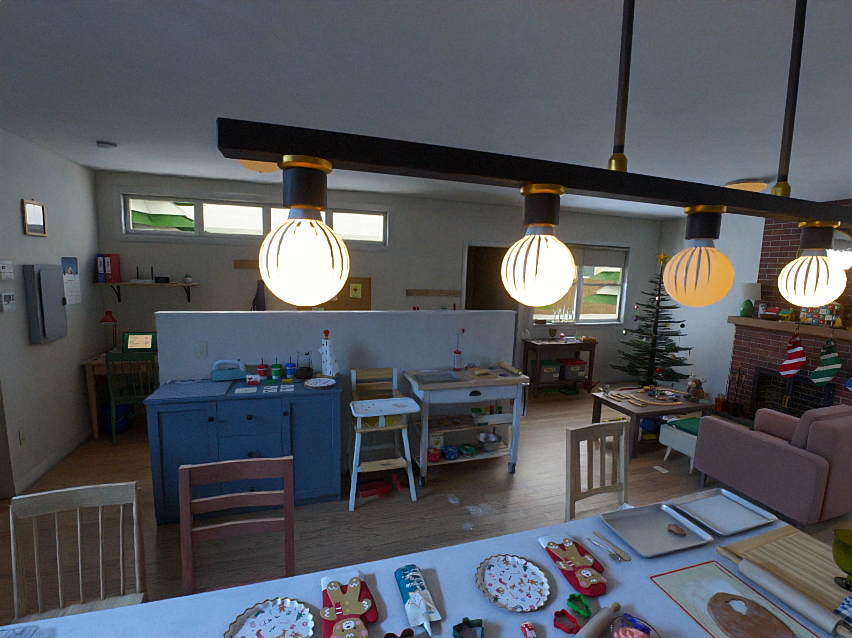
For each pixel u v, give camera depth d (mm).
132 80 1883
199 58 1671
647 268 6141
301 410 2660
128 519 2531
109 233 3933
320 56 1641
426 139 2679
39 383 2985
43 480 2921
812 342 4018
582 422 4509
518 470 3372
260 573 2136
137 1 1295
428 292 4997
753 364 4583
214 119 2397
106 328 4033
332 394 2703
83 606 1365
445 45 1534
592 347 5520
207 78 1857
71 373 3418
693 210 496
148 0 1291
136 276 4057
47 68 1760
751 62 1546
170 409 2402
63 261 3311
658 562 1282
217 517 2599
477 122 2337
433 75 1780
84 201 3642
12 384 2694
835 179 3223
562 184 417
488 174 389
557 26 1385
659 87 1803
